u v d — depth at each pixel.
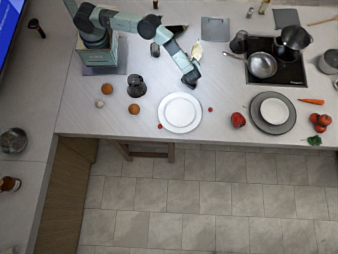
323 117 1.438
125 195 2.230
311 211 2.218
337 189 2.291
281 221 2.183
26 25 1.735
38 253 1.392
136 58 1.658
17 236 1.268
